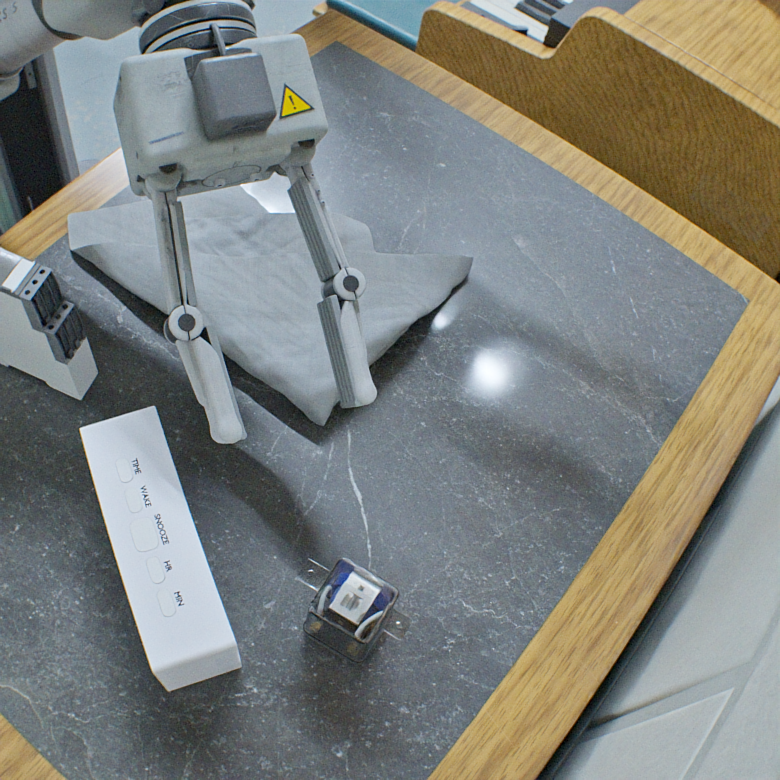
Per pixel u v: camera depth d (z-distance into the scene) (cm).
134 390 52.0
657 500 52.5
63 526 47.1
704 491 53.2
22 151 123.5
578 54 93.5
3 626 43.7
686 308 60.6
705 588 49.1
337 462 51.3
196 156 39.3
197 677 42.5
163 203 40.7
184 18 39.2
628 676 51.6
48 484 48.2
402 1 149.3
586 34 90.8
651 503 52.4
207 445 50.8
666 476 53.5
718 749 29.2
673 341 58.9
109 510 41.8
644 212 65.1
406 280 57.1
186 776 41.1
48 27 45.1
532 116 105.0
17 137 120.7
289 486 50.2
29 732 41.0
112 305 54.9
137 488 42.6
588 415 55.0
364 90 68.1
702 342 59.2
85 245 55.5
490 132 67.3
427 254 58.1
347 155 64.1
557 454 53.3
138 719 42.3
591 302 59.7
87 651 43.7
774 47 90.8
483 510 50.8
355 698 44.4
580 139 102.6
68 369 47.9
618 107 95.3
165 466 43.4
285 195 61.3
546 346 57.3
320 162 63.4
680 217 65.4
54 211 58.4
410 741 43.5
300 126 41.0
